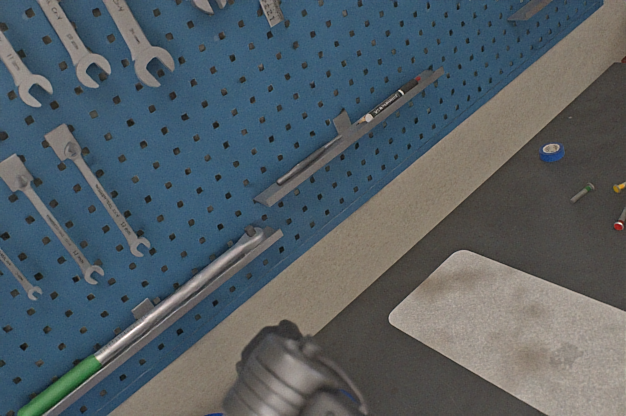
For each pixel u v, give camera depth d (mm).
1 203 778
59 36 733
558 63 1453
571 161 1330
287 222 1088
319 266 1160
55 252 836
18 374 847
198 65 892
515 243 1189
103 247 876
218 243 990
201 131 922
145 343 894
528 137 1455
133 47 785
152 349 966
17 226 797
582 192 1217
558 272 1085
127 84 837
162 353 979
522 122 1425
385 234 1245
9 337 827
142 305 932
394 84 1129
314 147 1056
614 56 1597
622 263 1044
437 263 1229
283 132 1010
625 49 1622
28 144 780
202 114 916
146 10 827
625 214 1121
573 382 895
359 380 1060
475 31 1223
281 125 1004
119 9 764
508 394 924
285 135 1014
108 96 826
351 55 1053
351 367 1091
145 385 999
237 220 1000
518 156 1422
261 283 1061
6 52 702
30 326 840
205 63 898
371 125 1049
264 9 897
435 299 1146
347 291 1222
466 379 977
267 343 436
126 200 879
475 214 1309
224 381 1094
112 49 813
